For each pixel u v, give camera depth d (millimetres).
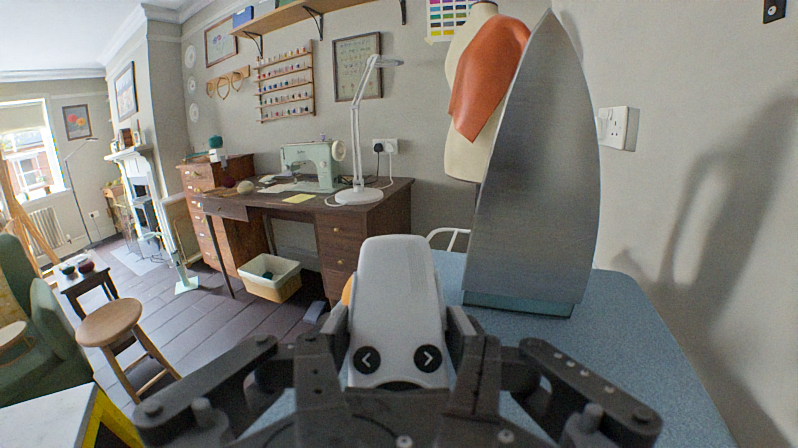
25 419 146
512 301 242
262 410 75
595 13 479
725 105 159
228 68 1646
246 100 1689
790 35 72
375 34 1220
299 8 1155
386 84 1336
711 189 193
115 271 1833
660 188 304
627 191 417
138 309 775
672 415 111
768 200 116
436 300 130
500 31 687
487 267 228
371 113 1425
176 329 1279
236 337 1292
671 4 207
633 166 393
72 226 2157
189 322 1355
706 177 201
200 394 53
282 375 85
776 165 106
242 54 1560
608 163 510
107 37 1438
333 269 1126
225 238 1685
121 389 805
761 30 95
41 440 136
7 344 384
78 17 985
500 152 190
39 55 1116
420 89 1288
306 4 1119
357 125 983
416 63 1241
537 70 158
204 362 1089
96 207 2479
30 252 1113
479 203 210
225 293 1680
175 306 1483
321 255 1124
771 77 98
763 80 107
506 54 715
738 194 152
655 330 191
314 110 1525
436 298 130
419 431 51
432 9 1101
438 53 1186
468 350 87
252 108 1695
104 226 2612
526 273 216
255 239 1942
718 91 166
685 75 218
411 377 107
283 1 1119
